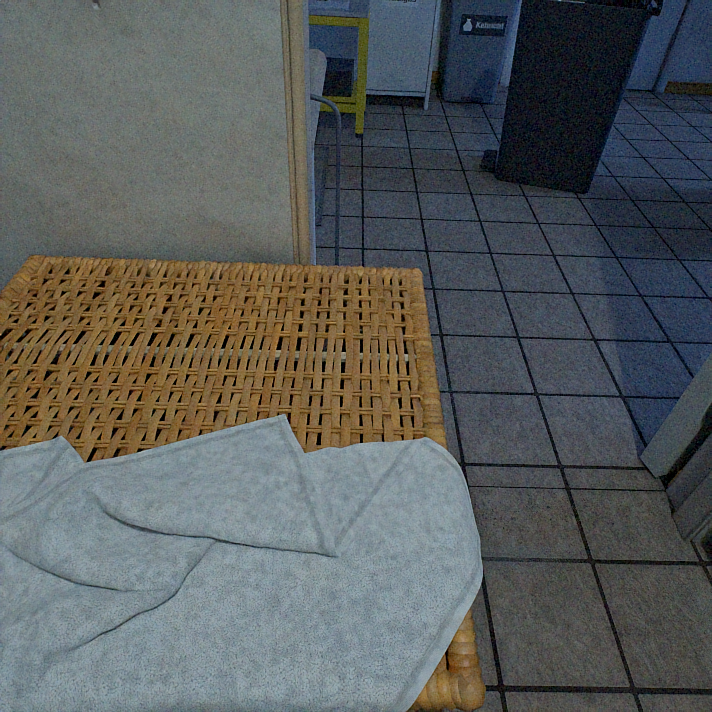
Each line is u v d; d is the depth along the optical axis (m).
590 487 1.074
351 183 2.021
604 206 1.966
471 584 0.315
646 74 2.945
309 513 0.335
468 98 2.659
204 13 0.414
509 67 2.908
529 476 1.087
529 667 0.829
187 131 0.476
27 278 0.520
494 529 0.998
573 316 1.479
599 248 1.748
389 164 2.159
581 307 1.510
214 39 0.426
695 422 0.967
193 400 0.413
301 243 0.555
